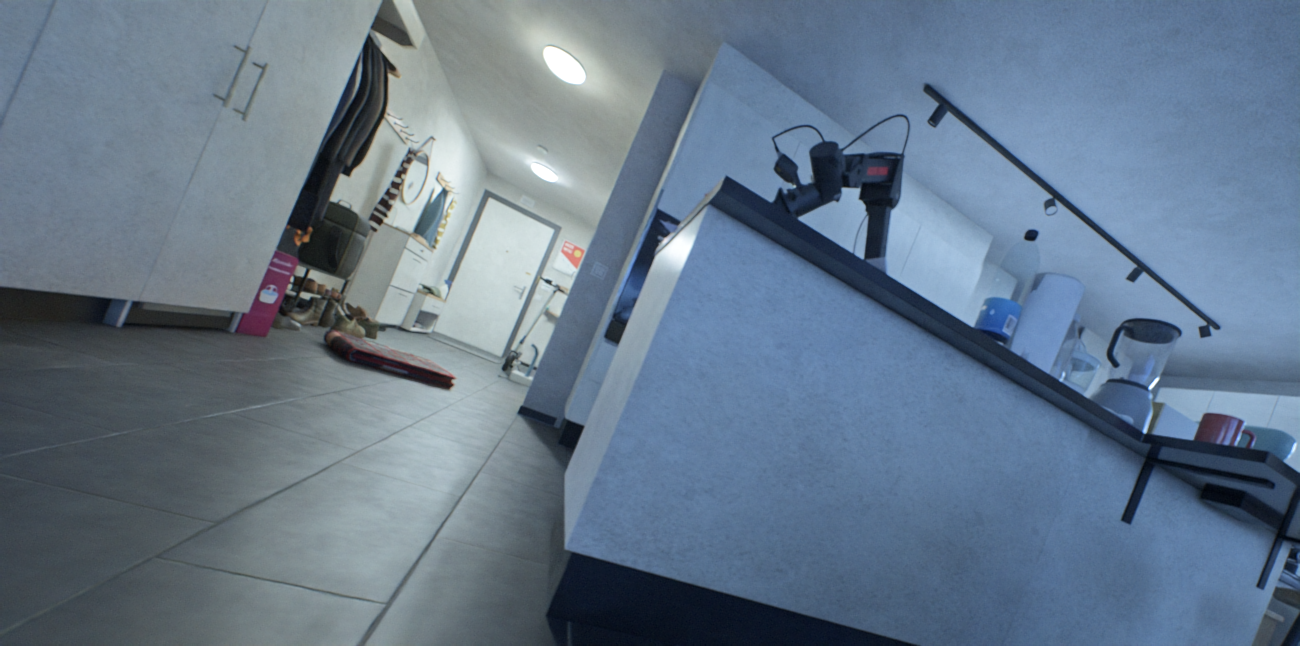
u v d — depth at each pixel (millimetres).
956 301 3378
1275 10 1576
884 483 1156
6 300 1298
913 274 3236
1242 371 3855
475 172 6486
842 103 2777
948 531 1240
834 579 1144
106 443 929
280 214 2118
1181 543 1568
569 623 976
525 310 7343
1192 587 1618
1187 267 2937
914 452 1174
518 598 989
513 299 7282
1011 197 2969
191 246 1733
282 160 1997
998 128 2498
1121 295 3511
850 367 1086
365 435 1559
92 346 1359
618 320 2642
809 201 1038
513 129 5092
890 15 2136
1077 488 1376
